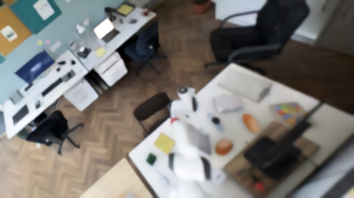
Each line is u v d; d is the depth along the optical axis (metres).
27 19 2.674
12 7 2.496
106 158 2.445
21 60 2.994
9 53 2.837
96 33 3.150
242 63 2.251
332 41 1.927
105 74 2.855
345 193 0.743
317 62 1.981
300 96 1.346
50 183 2.611
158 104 1.879
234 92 1.569
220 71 2.422
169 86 2.642
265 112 1.388
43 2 2.656
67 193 2.411
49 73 3.095
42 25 2.829
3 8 2.450
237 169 1.198
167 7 3.723
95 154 2.553
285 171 1.085
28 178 2.837
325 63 1.943
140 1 3.752
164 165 1.492
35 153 3.068
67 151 2.797
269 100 1.421
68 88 2.657
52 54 3.216
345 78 1.796
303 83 1.929
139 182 1.495
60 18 2.939
